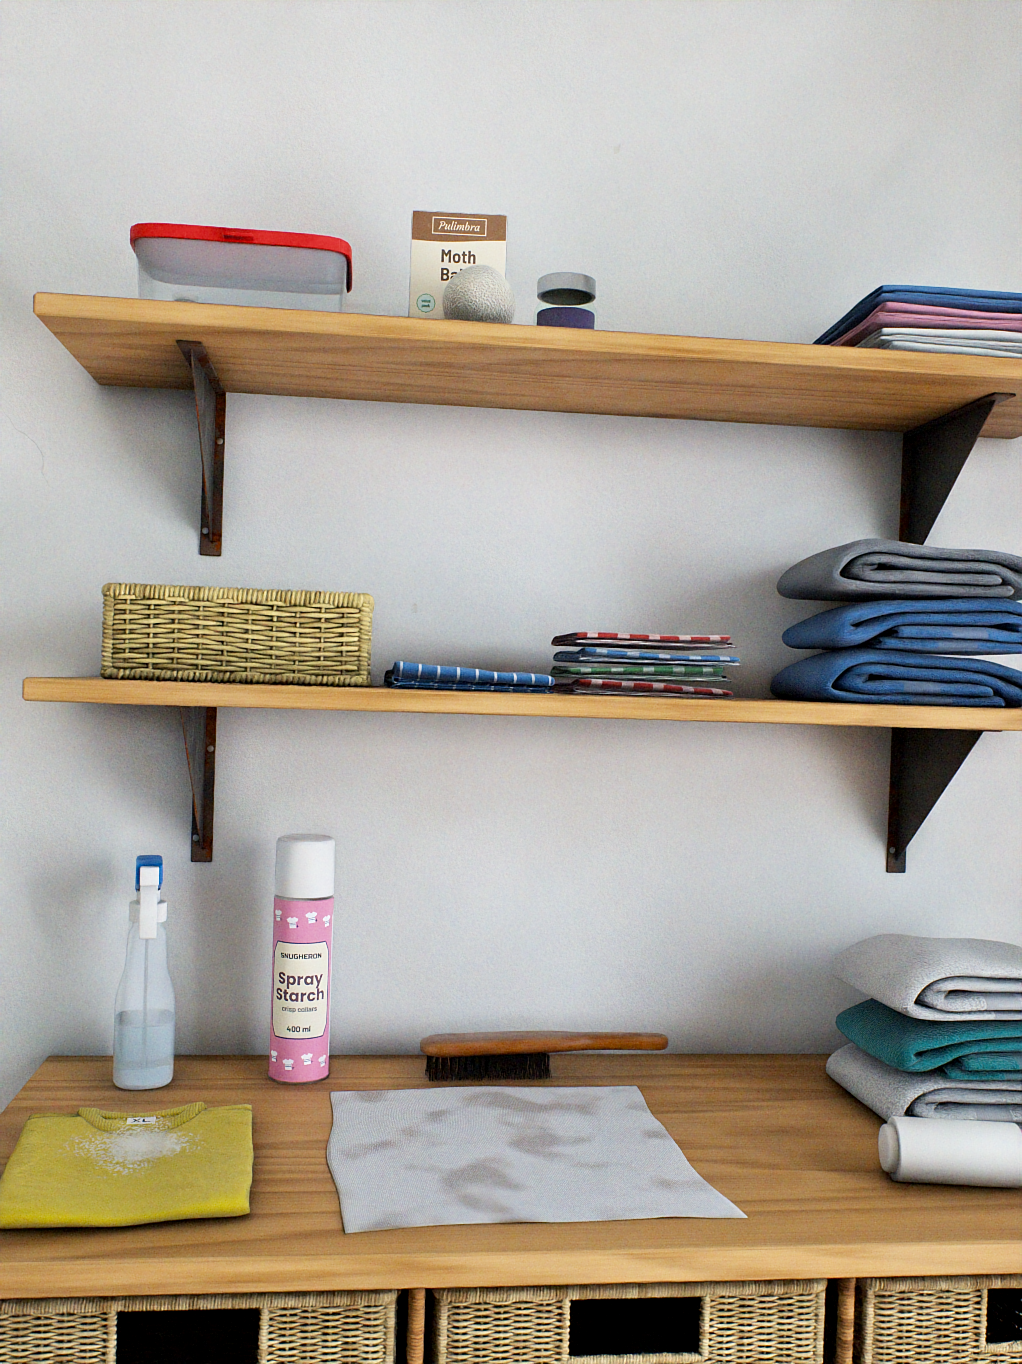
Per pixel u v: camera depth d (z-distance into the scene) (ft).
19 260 4.112
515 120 4.297
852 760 4.483
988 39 4.494
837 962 4.123
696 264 4.382
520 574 4.328
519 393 4.063
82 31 4.122
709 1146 3.535
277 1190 3.137
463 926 4.327
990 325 3.751
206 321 3.388
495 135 4.290
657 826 4.402
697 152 4.375
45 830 4.155
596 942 4.384
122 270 4.152
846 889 4.489
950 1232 3.024
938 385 3.772
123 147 4.145
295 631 3.568
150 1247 2.806
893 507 4.484
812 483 4.447
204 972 4.225
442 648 4.301
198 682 3.456
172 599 3.525
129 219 4.151
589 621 4.360
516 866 4.345
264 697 3.425
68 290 4.132
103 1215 2.882
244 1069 4.079
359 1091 3.893
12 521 4.125
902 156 4.464
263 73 4.194
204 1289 2.765
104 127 4.136
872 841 4.497
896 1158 3.284
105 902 4.182
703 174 4.379
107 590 3.513
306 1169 3.275
